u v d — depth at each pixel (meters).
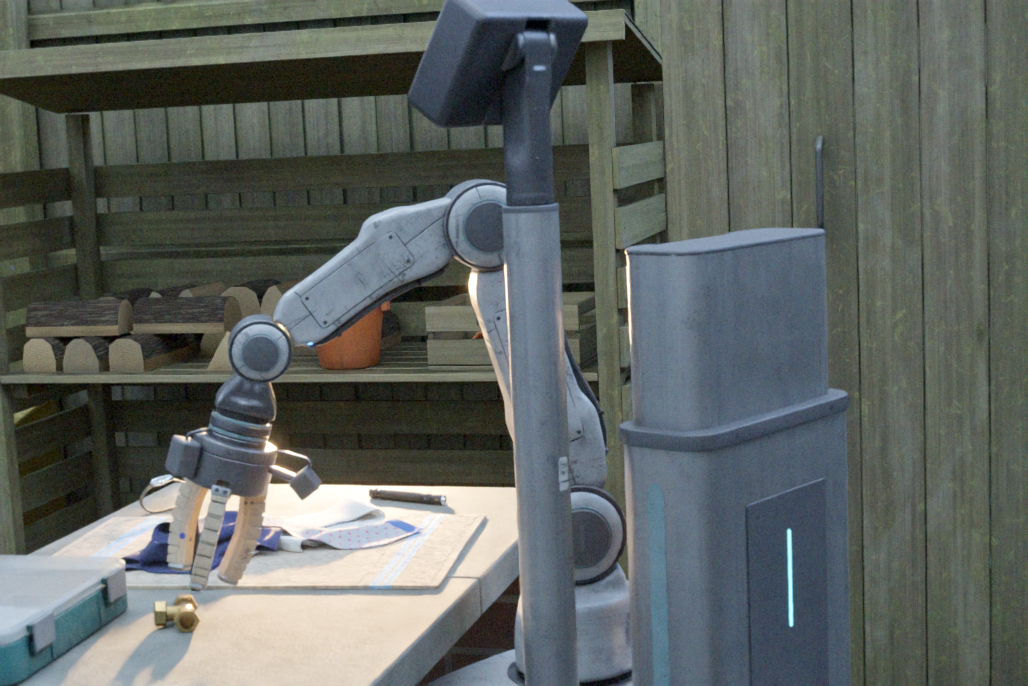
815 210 3.200
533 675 1.595
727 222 3.248
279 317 1.707
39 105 4.431
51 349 4.108
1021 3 3.048
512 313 1.552
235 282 4.487
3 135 4.646
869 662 3.300
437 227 1.717
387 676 1.576
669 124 3.250
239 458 1.699
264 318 1.719
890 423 3.222
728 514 1.545
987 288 3.138
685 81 3.230
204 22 4.547
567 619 1.587
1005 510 3.188
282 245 4.585
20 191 4.281
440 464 4.408
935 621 3.254
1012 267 3.120
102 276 4.589
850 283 3.202
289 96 4.312
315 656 1.626
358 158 4.345
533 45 1.515
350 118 4.529
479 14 1.466
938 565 3.237
